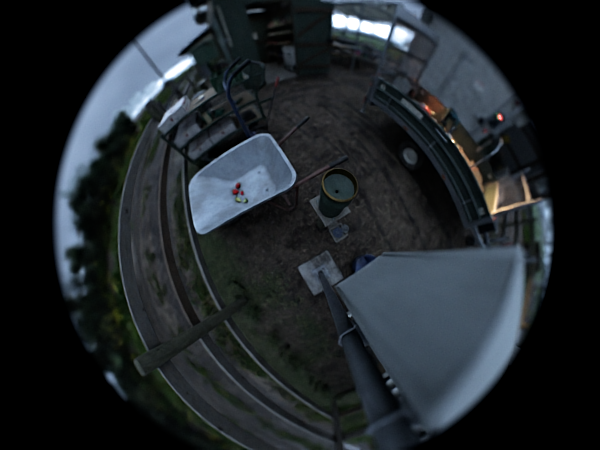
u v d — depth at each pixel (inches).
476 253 2.44
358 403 28.31
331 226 35.33
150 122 20.62
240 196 41.48
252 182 42.15
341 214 28.48
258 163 42.43
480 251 2.25
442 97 35.32
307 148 59.15
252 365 38.71
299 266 49.30
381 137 59.56
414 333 2.44
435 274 4.14
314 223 52.41
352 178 19.24
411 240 48.72
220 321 27.22
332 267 48.60
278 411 13.12
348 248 50.04
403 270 6.96
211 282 37.35
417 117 29.33
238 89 82.00
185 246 52.94
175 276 23.59
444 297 2.64
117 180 79.68
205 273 36.90
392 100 33.63
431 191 52.23
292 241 51.66
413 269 6.14
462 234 45.88
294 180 31.51
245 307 43.66
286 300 47.60
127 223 12.88
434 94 40.54
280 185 38.49
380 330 3.76
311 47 47.87
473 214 23.92
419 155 41.77
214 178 37.49
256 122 51.92
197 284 49.23
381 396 2.07
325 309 46.10
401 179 54.16
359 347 7.03
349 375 36.80
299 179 56.16
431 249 46.95
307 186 55.32
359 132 60.34
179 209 57.72
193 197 31.84
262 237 52.46
